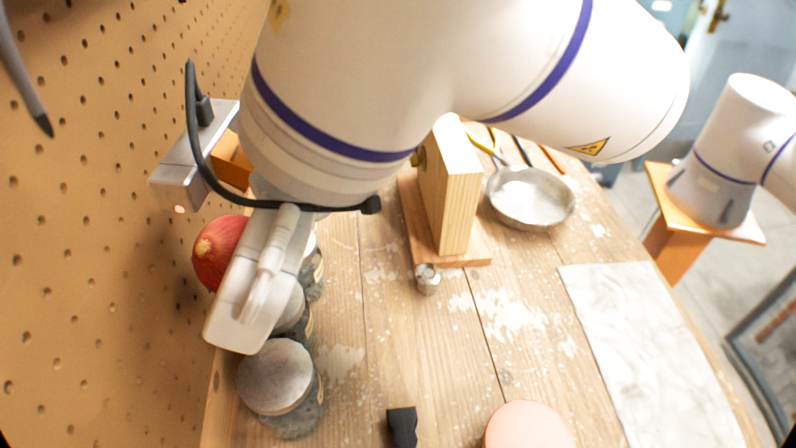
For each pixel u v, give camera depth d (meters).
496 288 0.561
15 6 0.147
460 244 0.566
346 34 0.139
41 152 0.174
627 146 0.225
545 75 0.165
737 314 1.515
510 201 0.681
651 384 0.450
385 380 0.463
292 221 0.204
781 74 1.865
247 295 0.187
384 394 0.451
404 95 0.157
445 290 0.558
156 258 0.285
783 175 0.598
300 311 0.422
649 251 0.982
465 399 0.447
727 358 1.371
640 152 0.234
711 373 0.454
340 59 0.146
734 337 1.321
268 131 0.180
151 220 0.282
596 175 1.992
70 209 0.193
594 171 1.987
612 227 0.652
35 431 0.143
